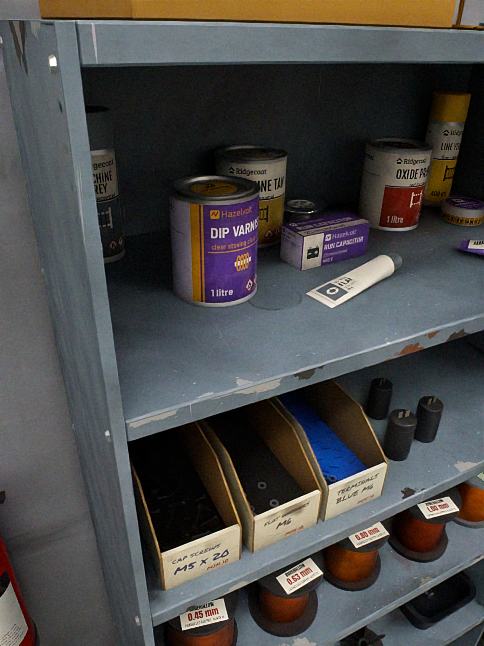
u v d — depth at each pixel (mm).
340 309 622
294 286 672
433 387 984
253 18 400
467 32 417
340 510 721
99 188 669
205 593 622
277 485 728
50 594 1180
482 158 1001
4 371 873
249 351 539
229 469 670
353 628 887
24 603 1004
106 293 377
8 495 996
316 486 684
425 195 976
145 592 565
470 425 892
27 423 941
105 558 957
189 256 593
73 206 365
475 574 1266
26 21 380
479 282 696
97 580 1231
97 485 728
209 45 330
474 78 977
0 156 720
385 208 843
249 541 664
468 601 1200
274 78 806
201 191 587
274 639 861
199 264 593
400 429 782
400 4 467
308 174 918
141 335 561
